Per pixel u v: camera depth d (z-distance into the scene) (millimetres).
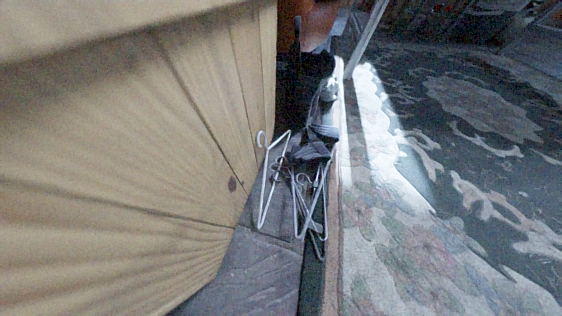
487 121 622
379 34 1592
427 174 446
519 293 280
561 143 546
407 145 522
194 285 205
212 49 123
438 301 270
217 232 239
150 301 127
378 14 592
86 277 76
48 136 53
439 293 277
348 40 1372
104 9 50
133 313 112
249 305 271
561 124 620
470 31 1369
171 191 118
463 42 1437
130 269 100
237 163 249
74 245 68
